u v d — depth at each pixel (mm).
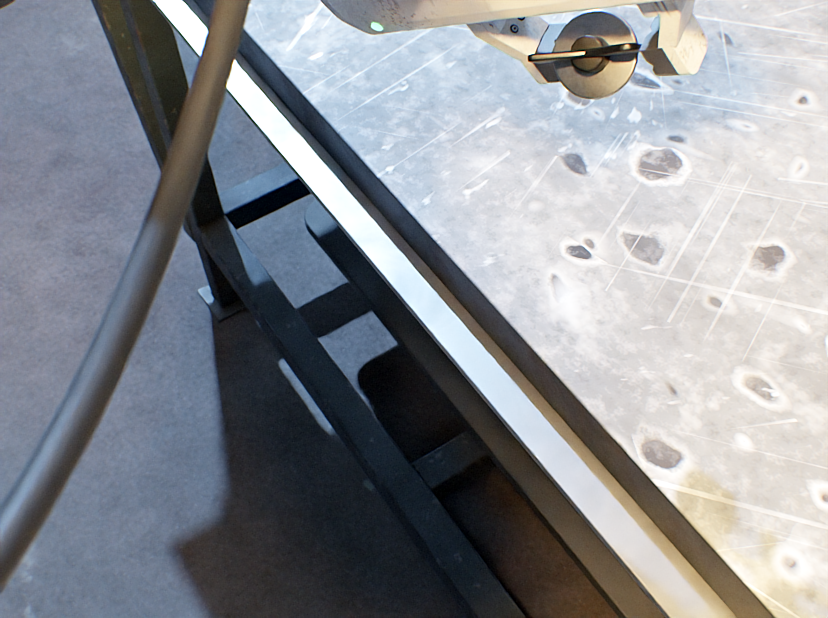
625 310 514
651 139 585
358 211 606
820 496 449
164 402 1466
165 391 1477
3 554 135
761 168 567
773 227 541
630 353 499
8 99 1878
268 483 1380
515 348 522
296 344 1289
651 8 368
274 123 655
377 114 610
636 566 467
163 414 1454
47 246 1657
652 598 459
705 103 600
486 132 596
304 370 1264
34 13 2028
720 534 441
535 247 542
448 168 580
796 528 441
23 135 1818
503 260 538
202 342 1525
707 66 619
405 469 1175
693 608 454
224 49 184
